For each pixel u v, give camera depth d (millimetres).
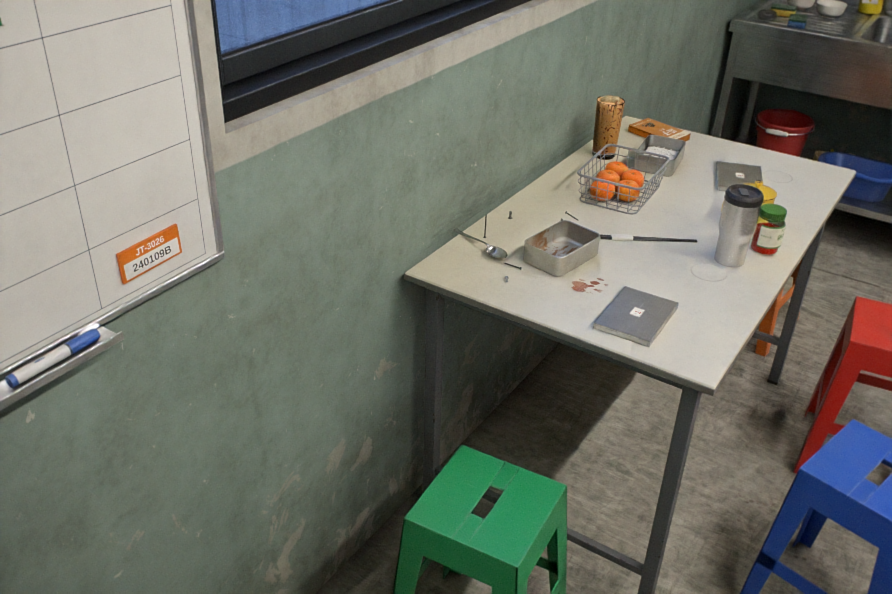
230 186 1404
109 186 1186
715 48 3441
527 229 2101
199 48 1260
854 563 2208
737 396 2766
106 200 1189
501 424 2620
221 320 1488
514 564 1607
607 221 2148
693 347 1705
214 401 1541
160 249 1292
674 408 2707
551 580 1975
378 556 2184
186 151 1282
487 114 2047
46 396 1228
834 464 1858
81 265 1189
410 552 1727
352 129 1627
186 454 1523
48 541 1317
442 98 1858
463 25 1892
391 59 1699
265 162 1455
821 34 3267
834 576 2171
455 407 2428
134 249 1250
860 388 2819
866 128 3852
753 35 3402
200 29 1251
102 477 1370
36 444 1240
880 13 3562
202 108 1275
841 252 3586
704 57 3356
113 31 1115
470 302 1844
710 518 2323
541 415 2661
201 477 1578
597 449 2539
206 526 1638
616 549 2224
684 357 1676
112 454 1372
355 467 2053
